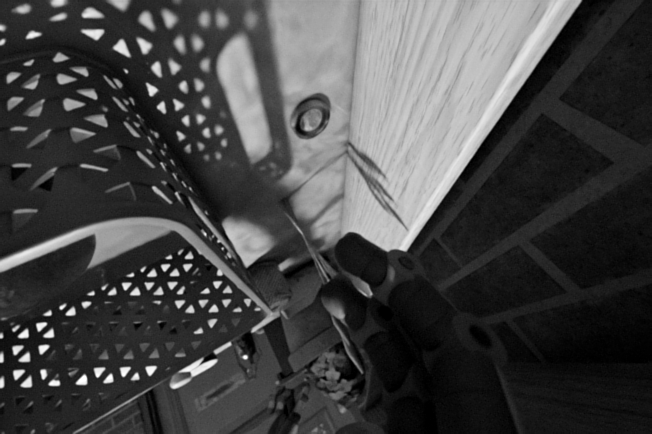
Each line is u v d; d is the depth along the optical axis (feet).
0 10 0.337
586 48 0.492
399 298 0.225
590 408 0.656
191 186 0.630
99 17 0.388
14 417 0.662
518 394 0.910
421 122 0.577
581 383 0.761
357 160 0.940
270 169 0.840
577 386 0.760
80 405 0.680
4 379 0.696
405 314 0.221
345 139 0.925
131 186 0.274
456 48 0.430
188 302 0.809
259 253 1.254
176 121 0.565
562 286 0.767
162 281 0.833
